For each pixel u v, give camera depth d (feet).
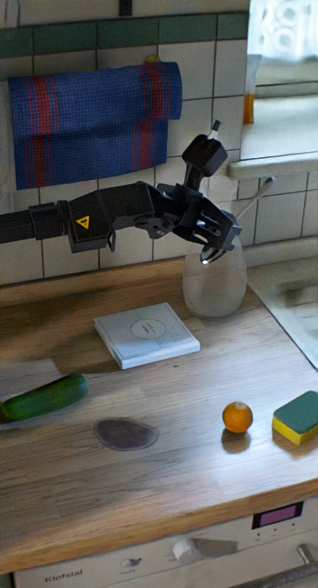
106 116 4.529
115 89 4.484
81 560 3.941
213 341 5.057
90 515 3.861
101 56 4.668
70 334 5.085
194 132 5.133
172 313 5.186
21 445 4.251
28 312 5.274
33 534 3.748
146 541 4.024
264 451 4.255
